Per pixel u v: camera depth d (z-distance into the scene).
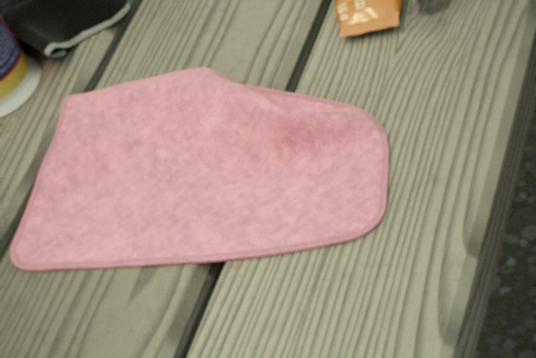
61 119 0.816
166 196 0.743
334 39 0.800
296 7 0.836
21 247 0.753
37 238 0.754
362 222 0.679
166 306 0.686
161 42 0.857
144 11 0.889
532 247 1.609
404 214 0.677
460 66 0.745
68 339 0.692
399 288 0.643
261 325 0.655
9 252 0.757
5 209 0.787
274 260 0.684
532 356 1.495
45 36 0.861
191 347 0.665
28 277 0.737
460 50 0.755
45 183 0.785
